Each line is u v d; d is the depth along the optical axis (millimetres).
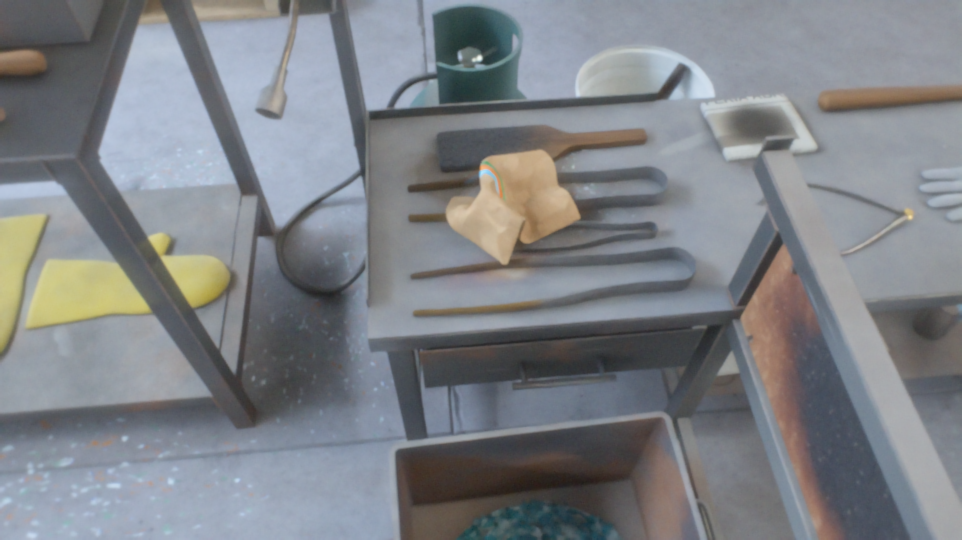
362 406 1491
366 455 1429
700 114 1257
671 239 1093
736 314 1022
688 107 1268
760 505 1371
